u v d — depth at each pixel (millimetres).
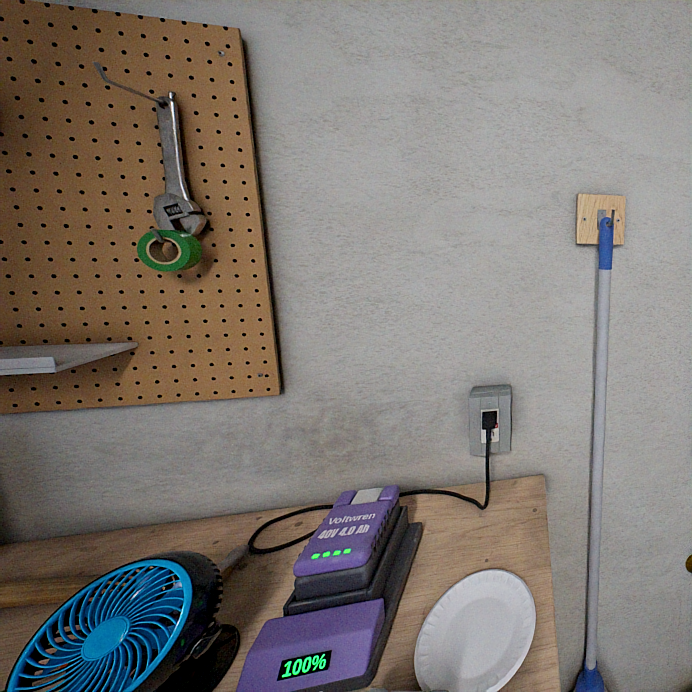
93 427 560
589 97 653
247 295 559
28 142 475
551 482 757
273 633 398
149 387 548
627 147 684
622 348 747
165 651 327
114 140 495
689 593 893
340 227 595
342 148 578
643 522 827
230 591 494
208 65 505
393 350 644
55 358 467
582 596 821
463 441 699
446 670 412
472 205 636
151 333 539
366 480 668
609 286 643
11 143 472
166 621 368
